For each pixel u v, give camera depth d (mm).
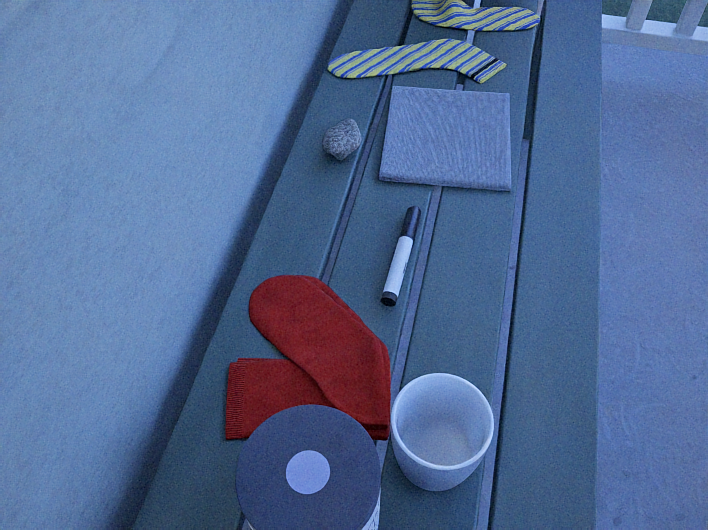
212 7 622
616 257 1284
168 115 568
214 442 611
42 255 433
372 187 805
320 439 483
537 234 757
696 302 1217
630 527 977
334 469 469
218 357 666
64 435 496
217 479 590
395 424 532
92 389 524
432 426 610
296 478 465
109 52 460
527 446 605
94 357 522
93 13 437
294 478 466
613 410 1091
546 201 788
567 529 560
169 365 669
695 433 1064
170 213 613
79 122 438
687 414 1084
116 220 512
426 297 706
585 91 911
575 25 1007
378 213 780
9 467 426
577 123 871
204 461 601
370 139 1497
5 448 420
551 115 881
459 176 805
